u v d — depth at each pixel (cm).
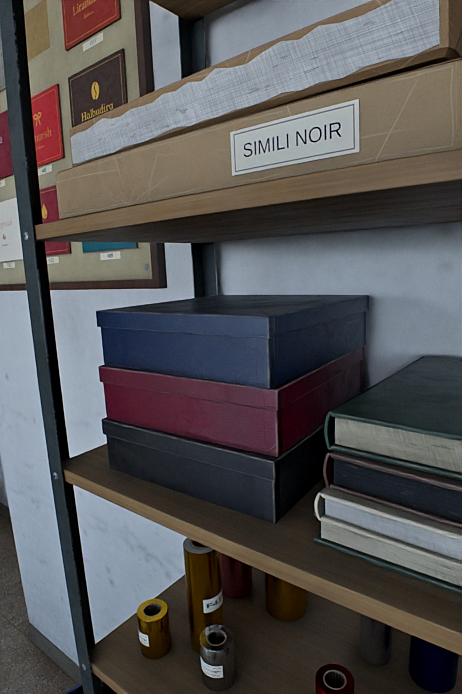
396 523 35.4
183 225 46.5
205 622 65.1
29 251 55.2
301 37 31.6
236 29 73.2
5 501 265.7
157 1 68.6
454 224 58.4
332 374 53.7
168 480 52.9
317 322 49.2
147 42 84.1
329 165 32.2
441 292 60.9
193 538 45.7
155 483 54.4
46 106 106.2
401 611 32.5
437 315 61.7
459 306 59.8
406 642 66.5
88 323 112.8
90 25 92.2
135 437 54.6
